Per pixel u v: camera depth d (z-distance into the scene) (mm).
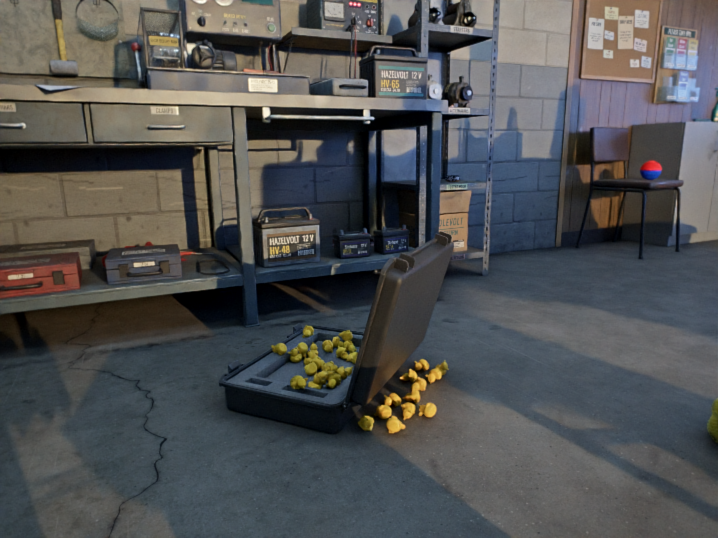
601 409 1350
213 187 2498
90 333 1987
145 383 1542
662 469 1093
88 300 1774
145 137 1735
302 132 2704
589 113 3538
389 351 1214
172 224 2519
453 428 1267
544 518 952
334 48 2648
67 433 1268
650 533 911
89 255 2113
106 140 1688
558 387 1479
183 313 2223
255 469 1113
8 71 2105
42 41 2133
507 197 3379
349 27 2428
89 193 2338
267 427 1283
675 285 2569
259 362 1492
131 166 2390
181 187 2502
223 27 2197
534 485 1046
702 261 3109
